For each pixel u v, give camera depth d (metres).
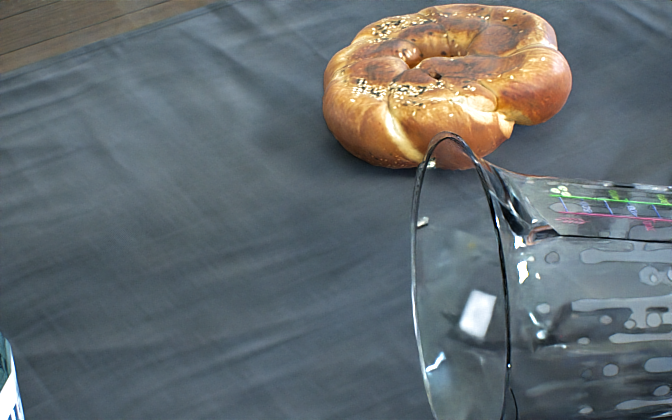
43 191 0.874
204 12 0.991
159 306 0.805
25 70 0.956
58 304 0.810
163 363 0.777
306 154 0.886
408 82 0.864
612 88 0.917
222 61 0.953
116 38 0.975
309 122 0.907
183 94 0.931
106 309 0.805
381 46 0.896
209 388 0.763
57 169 0.887
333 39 0.964
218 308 0.802
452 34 0.899
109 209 0.861
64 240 0.844
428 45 0.897
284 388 0.761
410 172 0.871
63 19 2.595
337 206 0.854
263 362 0.774
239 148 0.893
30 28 2.581
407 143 0.848
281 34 0.970
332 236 0.837
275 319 0.795
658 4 0.975
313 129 0.902
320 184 0.867
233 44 0.965
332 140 0.894
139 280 0.820
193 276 0.820
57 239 0.845
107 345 0.787
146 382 0.768
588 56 0.940
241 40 0.967
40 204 0.866
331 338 0.784
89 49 0.968
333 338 0.783
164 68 0.950
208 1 2.613
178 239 0.841
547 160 0.873
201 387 0.764
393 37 0.903
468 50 0.886
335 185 0.866
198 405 0.756
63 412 0.757
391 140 0.848
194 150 0.893
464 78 0.860
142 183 0.875
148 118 0.916
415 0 0.990
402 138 0.848
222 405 0.755
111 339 0.790
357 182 0.867
